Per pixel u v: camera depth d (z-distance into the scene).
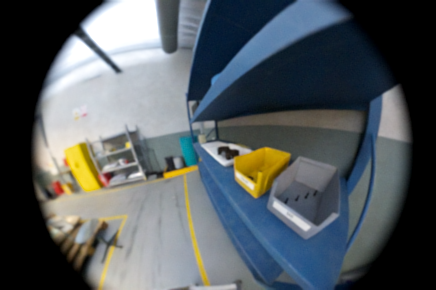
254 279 0.230
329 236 0.066
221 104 0.388
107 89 0.973
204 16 0.103
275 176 0.274
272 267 0.168
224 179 0.390
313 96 0.188
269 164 0.424
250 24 0.143
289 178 0.248
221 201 0.666
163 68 1.617
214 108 0.466
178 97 2.139
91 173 0.932
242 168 0.378
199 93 0.967
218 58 0.385
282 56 0.051
